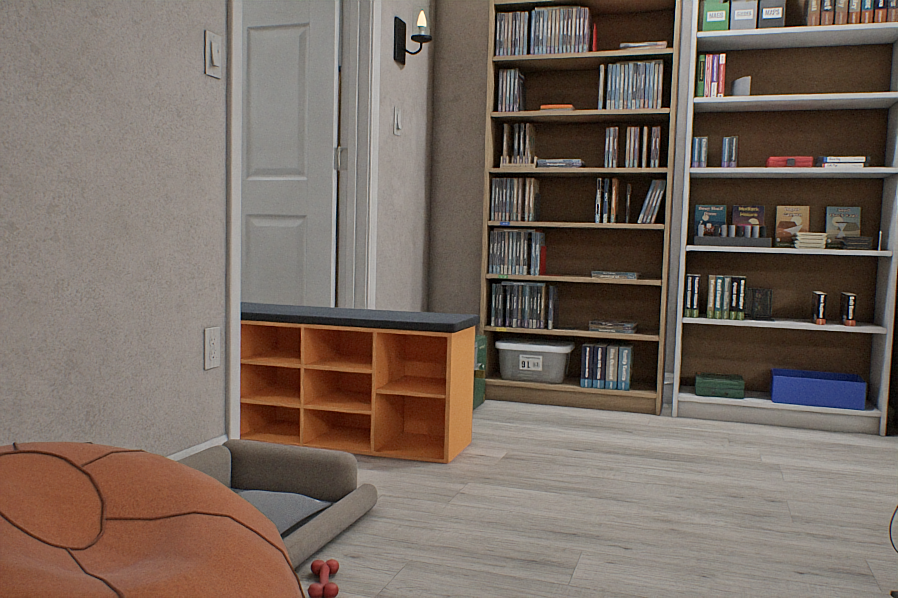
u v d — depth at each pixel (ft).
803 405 10.545
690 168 10.727
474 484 7.751
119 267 6.116
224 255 7.443
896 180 10.077
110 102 5.935
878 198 10.844
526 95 12.220
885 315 10.284
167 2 6.491
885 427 10.211
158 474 4.239
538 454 8.908
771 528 6.759
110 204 5.989
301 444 8.899
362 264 10.577
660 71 10.838
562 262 12.228
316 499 6.944
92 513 3.943
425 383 9.028
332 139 10.437
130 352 6.283
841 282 11.056
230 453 7.125
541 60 11.357
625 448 9.273
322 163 10.510
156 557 3.721
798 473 8.436
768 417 10.697
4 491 3.789
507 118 11.665
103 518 3.933
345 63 10.454
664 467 8.525
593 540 6.376
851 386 10.333
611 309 12.049
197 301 7.082
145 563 3.673
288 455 7.010
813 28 10.160
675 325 11.872
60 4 5.437
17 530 3.603
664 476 8.193
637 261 11.883
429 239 12.936
